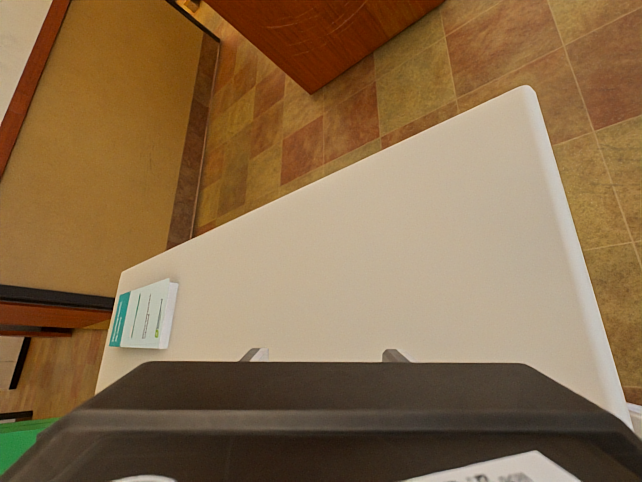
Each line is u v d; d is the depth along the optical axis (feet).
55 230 5.370
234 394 0.185
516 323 0.585
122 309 1.866
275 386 0.196
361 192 0.917
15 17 5.594
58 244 5.360
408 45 4.265
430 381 0.206
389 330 0.749
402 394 0.188
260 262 1.154
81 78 6.206
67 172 5.685
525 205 0.625
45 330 13.585
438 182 0.763
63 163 5.669
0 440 1.201
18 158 5.203
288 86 6.063
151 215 6.671
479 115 0.737
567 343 0.530
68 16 6.271
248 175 6.208
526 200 0.626
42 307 5.498
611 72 2.654
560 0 3.084
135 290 1.804
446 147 0.773
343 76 5.024
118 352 1.845
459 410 0.171
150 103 7.208
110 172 6.238
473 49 3.586
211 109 8.369
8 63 5.376
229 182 6.657
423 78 3.954
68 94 5.970
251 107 6.866
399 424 0.164
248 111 6.912
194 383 0.199
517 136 0.669
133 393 0.185
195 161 7.773
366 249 0.854
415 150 0.830
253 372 0.217
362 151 4.330
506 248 0.628
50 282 5.171
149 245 6.505
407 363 0.237
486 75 3.399
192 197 7.493
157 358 1.500
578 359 0.516
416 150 0.828
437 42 3.952
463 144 0.745
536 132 0.648
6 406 16.973
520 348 0.571
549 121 2.874
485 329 0.616
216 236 1.422
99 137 6.223
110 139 6.373
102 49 6.643
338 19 4.203
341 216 0.946
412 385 0.200
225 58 8.639
